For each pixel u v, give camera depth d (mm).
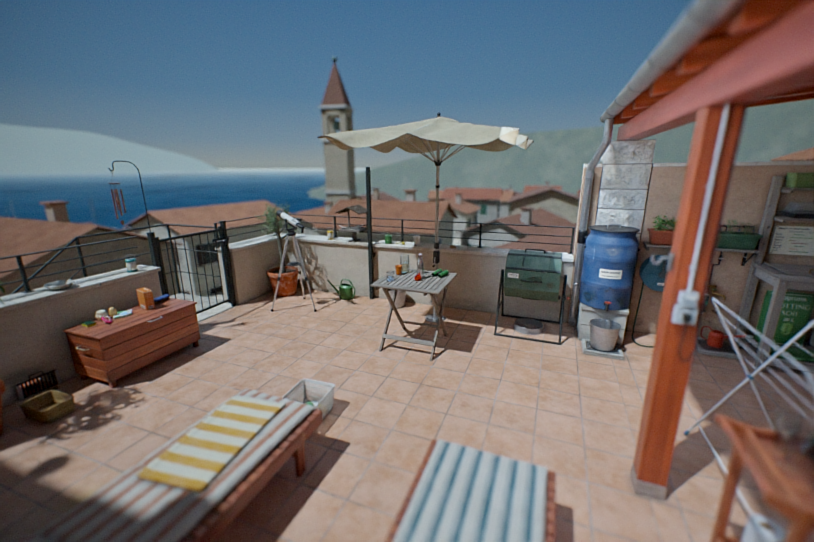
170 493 1777
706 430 2742
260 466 1994
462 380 3381
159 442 2654
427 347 4000
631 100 2703
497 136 3135
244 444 2068
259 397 2514
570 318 4502
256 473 1950
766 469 1395
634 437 2671
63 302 3377
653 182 3946
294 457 2313
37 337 3232
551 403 3050
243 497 1851
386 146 4758
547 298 4130
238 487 1866
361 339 4196
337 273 5683
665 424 2069
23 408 2886
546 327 4478
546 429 2751
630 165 3975
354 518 2068
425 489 1791
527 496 1746
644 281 4011
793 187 3417
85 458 2521
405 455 2511
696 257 1814
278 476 2351
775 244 3704
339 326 4543
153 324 3568
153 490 1795
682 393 2000
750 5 1165
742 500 2179
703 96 1715
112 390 3280
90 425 2840
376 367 3609
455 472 1880
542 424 2804
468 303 5027
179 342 3837
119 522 1636
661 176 3908
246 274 5345
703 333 4117
